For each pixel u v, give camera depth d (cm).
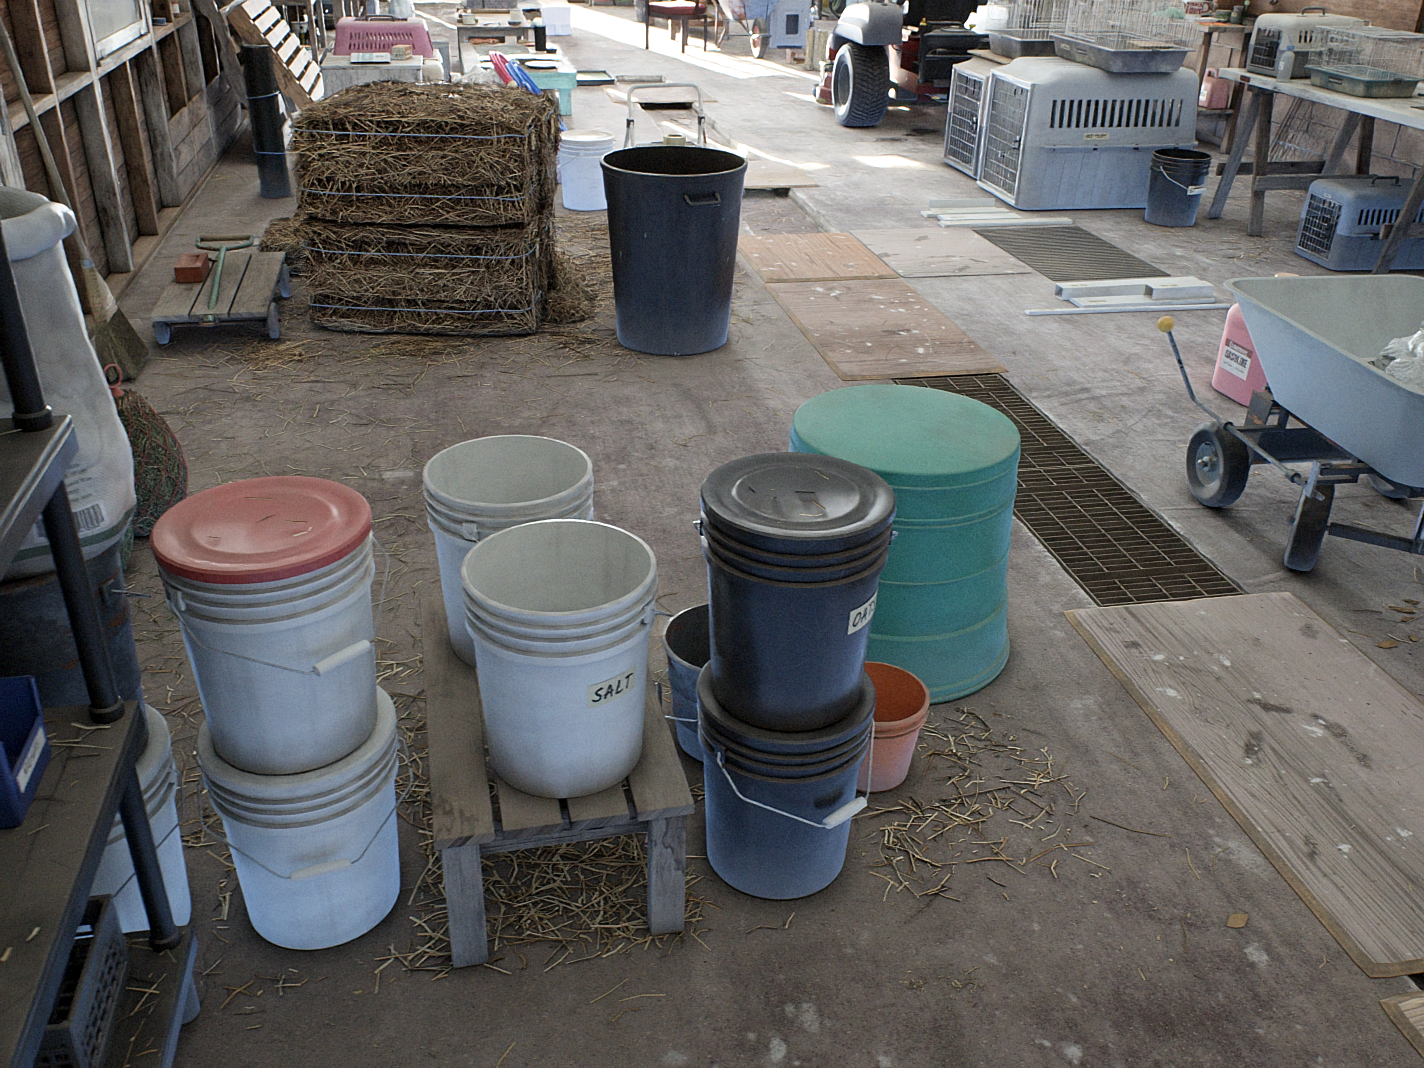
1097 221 682.2
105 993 173.9
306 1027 196.1
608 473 380.2
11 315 141.8
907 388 296.3
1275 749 263.6
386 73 614.2
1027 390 451.1
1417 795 251.2
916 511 257.8
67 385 163.9
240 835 198.7
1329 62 634.7
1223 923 220.4
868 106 901.6
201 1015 197.6
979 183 744.3
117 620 183.4
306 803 192.5
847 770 210.6
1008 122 740.6
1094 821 243.7
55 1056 171.7
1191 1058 194.8
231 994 200.8
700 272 459.3
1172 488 380.1
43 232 154.7
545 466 240.5
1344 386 307.8
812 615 192.7
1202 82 836.3
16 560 166.4
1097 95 673.9
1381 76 606.6
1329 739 267.1
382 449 392.1
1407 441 289.7
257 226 631.0
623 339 481.9
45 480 141.9
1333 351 308.0
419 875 226.3
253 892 205.8
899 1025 199.1
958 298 549.3
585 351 477.0
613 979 206.0
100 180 522.0
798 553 186.7
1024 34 783.3
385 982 204.4
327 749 192.9
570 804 199.8
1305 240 620.7
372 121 449.8
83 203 509.3
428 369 455.4
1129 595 322.5
